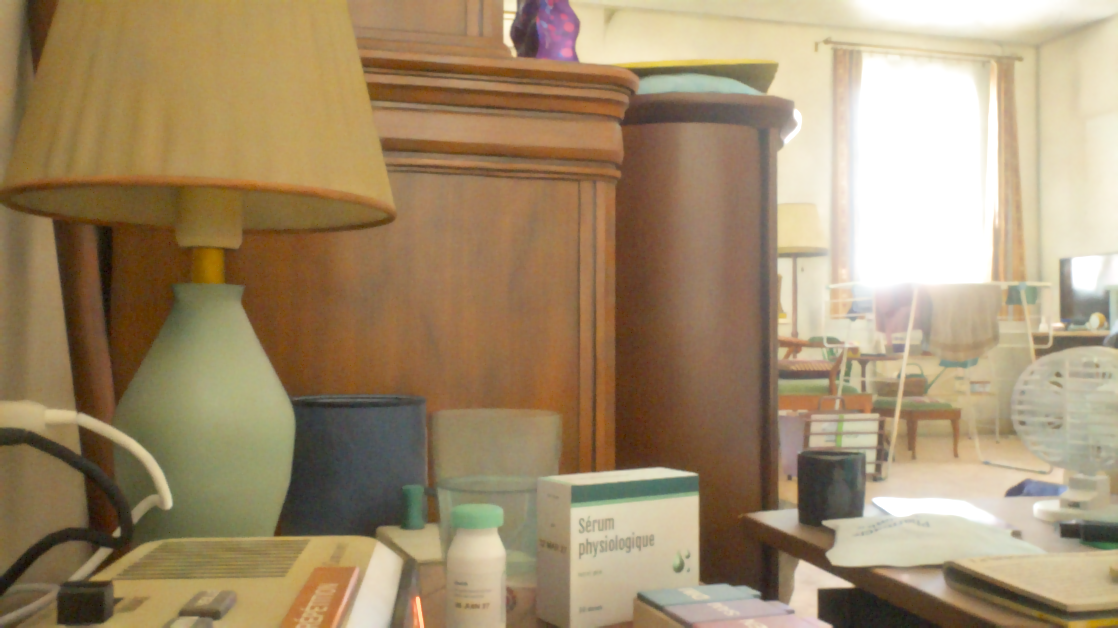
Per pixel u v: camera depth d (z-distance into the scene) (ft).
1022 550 3.177
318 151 1.447
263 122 1.397
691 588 1.418
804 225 20.622
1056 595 2.473
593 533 1.508
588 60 21.156
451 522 1.453
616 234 4.546
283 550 1.145
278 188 1.377
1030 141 23.864
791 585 6.727
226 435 1.488
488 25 3.337
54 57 1.441
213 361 1.524
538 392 3.229
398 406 2.552
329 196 1.434
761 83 4.949
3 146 1.993
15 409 1.261
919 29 22.811
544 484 1.552
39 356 2.304
